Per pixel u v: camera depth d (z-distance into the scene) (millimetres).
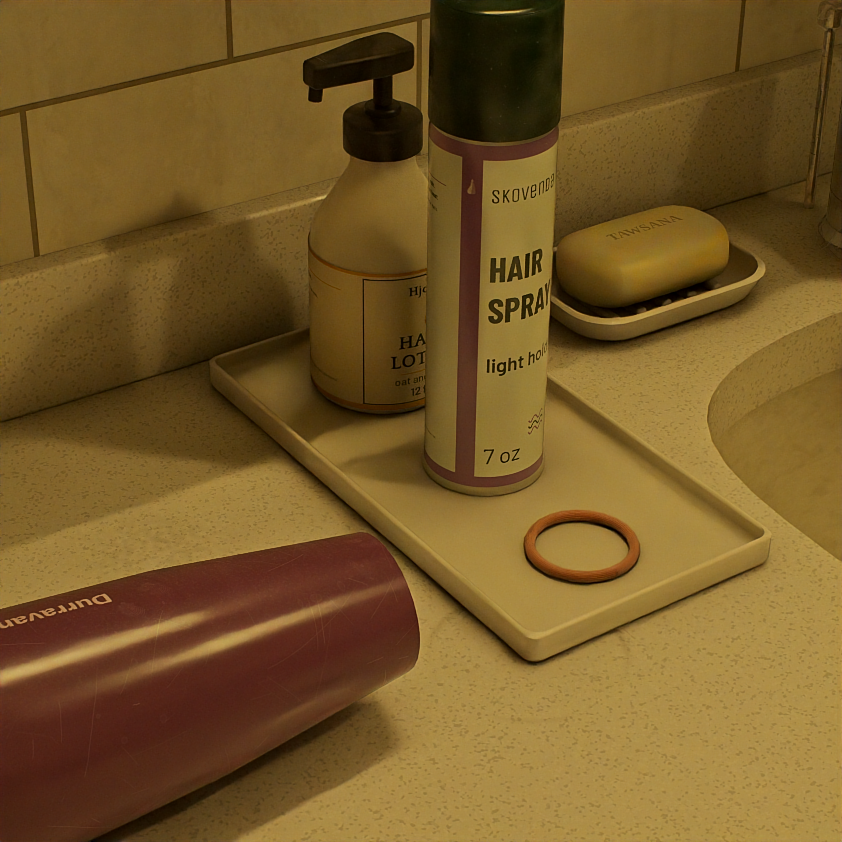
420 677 800
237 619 709
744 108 1111
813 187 1129
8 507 892
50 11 883
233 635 706
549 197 833
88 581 849
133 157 938
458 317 851
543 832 730
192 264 963
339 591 732
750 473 1053
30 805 666
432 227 843
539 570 850
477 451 882
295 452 919
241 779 751
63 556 863
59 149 916
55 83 900
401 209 902
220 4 926
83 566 857
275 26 947
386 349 924
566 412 950
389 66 876
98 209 941
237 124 960
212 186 969
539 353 870
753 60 1121
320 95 870
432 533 871
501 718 780
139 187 947
